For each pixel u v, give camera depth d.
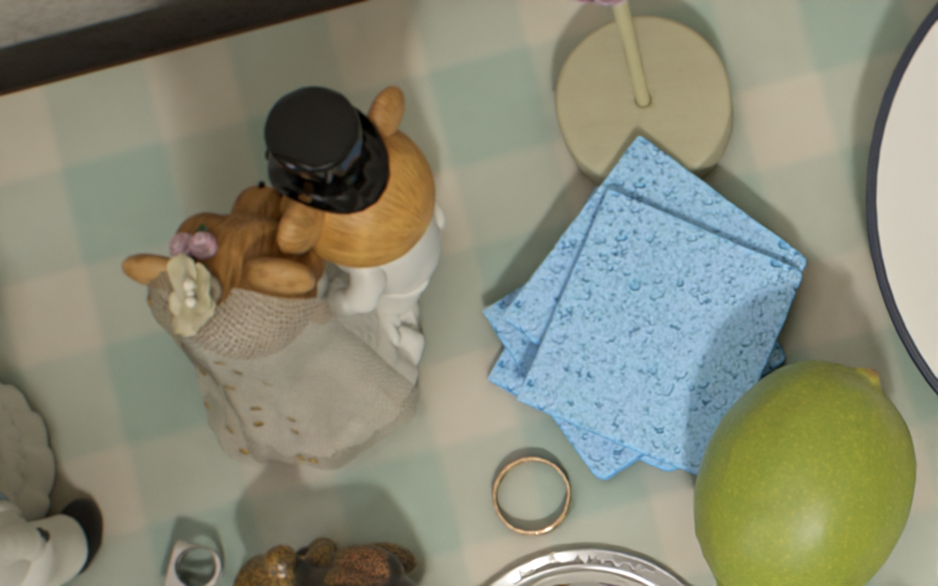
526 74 0.646
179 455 0.631
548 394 0.617
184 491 0.630
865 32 0.649
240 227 0.542
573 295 0.618
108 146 0.642
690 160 0.628
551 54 0.647
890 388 0.635
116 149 0.642
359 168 0.530
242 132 0.643
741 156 0.644
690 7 0.649
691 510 0.630
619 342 0.619
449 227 0.640
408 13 0.648
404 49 0.647
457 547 0.628
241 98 0.645
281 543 0.628
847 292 0.639
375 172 0.535
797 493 0.569
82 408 0.632
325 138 0.518
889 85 0.624
